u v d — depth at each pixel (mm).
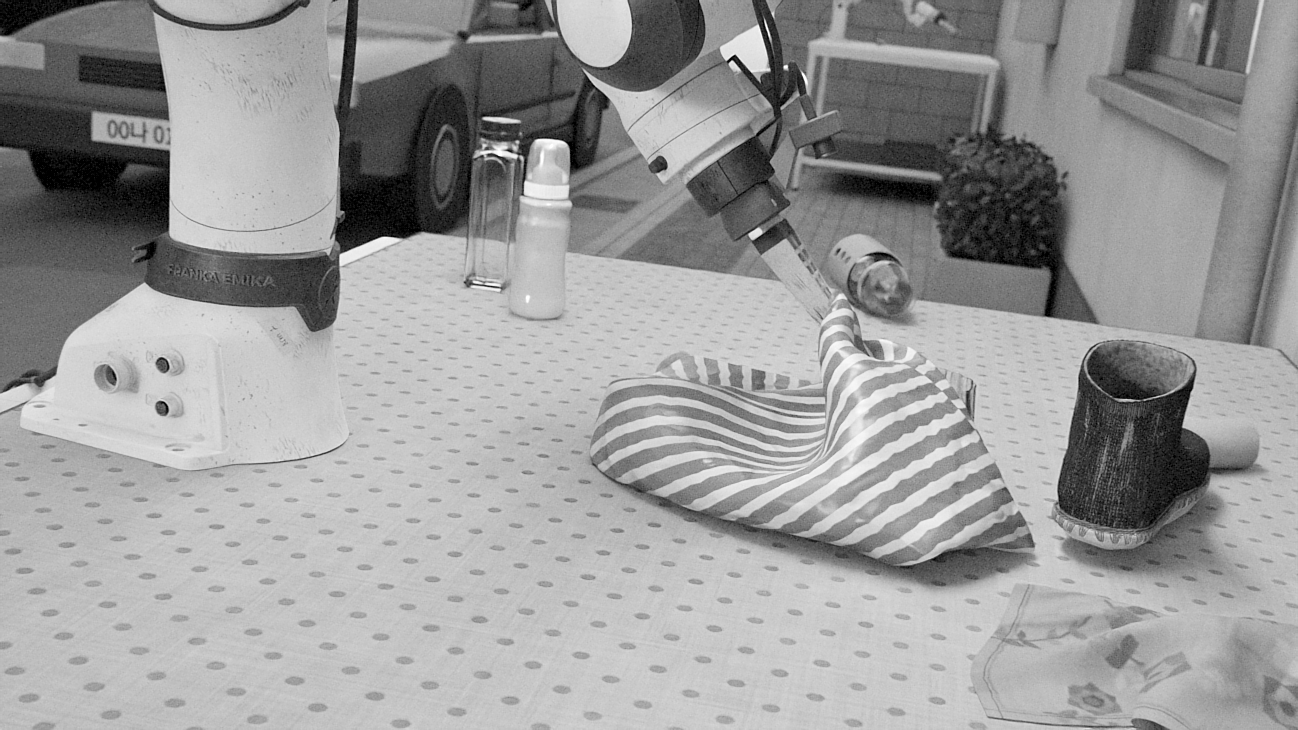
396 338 1345
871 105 11377
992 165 4766
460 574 844
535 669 739
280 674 707
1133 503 944
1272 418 1388
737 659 774
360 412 1119
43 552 814
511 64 7414
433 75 6316
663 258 6535
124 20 6232
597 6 903
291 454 997
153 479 939
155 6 874
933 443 944
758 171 1041
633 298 1616
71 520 861
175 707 666
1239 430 1196
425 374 1239
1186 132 2727
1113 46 4345
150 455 968
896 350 1050
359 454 1026
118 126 5790
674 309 1583
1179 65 3695
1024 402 1351
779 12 11326
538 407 1180
